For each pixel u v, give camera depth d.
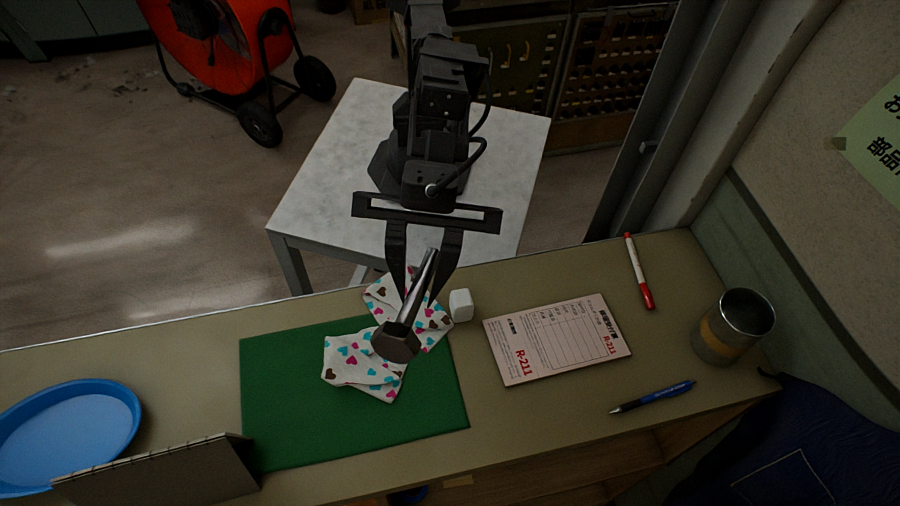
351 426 0.715
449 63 0.550
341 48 2.670
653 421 0.727
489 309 0.819
